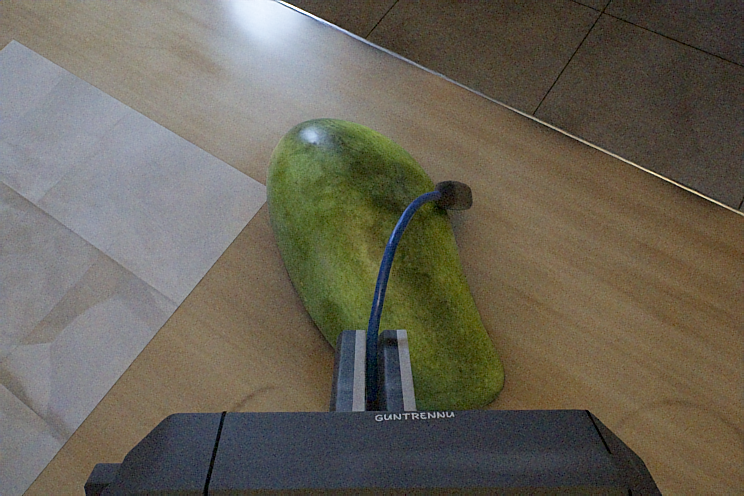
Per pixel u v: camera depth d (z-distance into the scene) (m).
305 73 0.368
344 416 0.136
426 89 0.355
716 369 0.273
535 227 0.311
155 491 0.118
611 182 0.319
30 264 0.324
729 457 0.257
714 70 1.266
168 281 0.313
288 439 0.130
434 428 0.133
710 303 0.286
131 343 0.300
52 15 0.407
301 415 0.137
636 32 1.327
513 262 0.303
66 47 0.393
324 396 0.281
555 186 0.320
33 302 0.314
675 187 0.315
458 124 0.343
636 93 1.255
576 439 0.129
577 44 1.325
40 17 0.407
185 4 0.402
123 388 0.290
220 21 0.393
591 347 0.282
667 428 0.264
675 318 0.284
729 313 0.284
